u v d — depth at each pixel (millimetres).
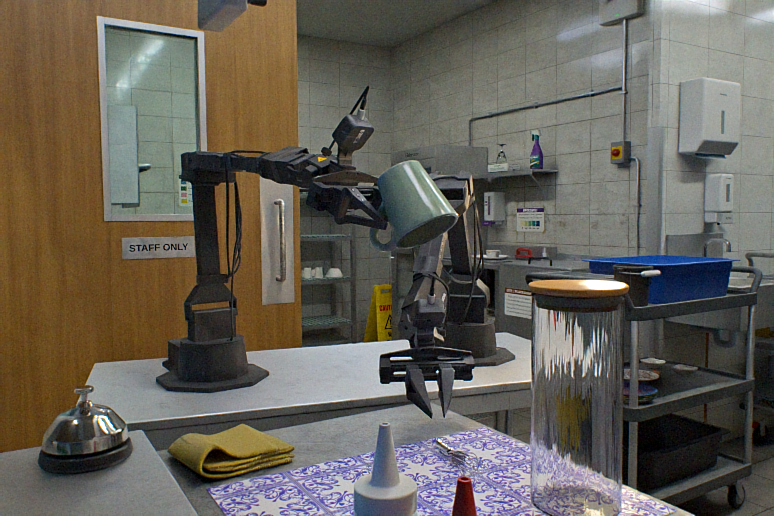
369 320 5595
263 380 1276
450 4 4881
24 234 1652
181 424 1046
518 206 4678
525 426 3645
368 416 1072
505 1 4710
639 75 3753
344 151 949
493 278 4951
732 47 3230
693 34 3066
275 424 1099
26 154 1646
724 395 2444
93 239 1741
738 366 3405
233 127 1934
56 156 1683
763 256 3180
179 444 869
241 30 1932
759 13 3333
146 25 1783
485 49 4924
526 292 3876
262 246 2002
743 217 3356
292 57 2025
